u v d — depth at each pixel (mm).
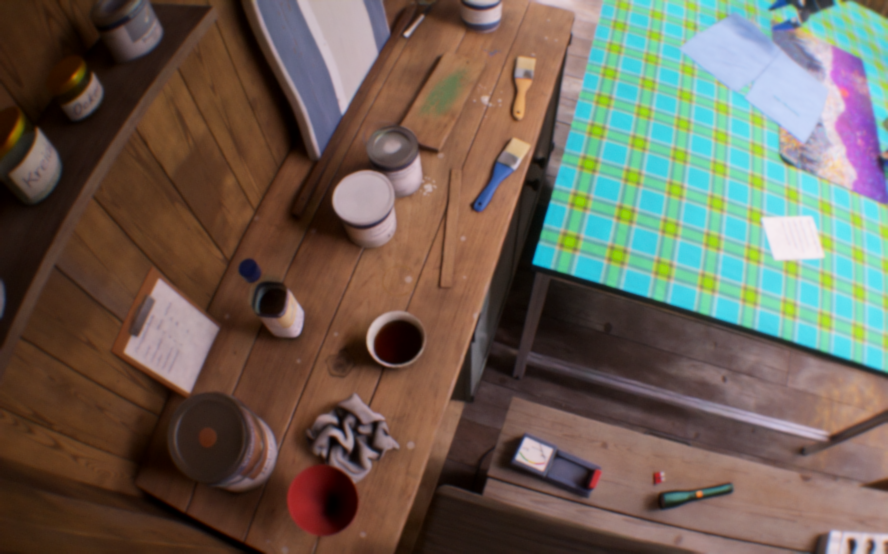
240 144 1143
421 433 1070
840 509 897
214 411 945
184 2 818
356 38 1324
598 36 1440
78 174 562
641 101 1340
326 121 1307
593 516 943
